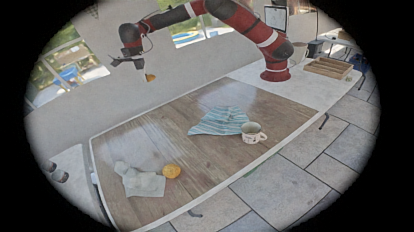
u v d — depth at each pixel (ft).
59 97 2.770
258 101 2.876
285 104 2.667
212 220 3.201
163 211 1.633
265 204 3.266
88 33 2.381
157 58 3.397
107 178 2.138
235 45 4.377
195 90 3.647
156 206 1.696
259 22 1.839
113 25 2.522
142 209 1.686
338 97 2.526
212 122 2.665
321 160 3.797
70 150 2.805
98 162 2.425
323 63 3.380
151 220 1.558
